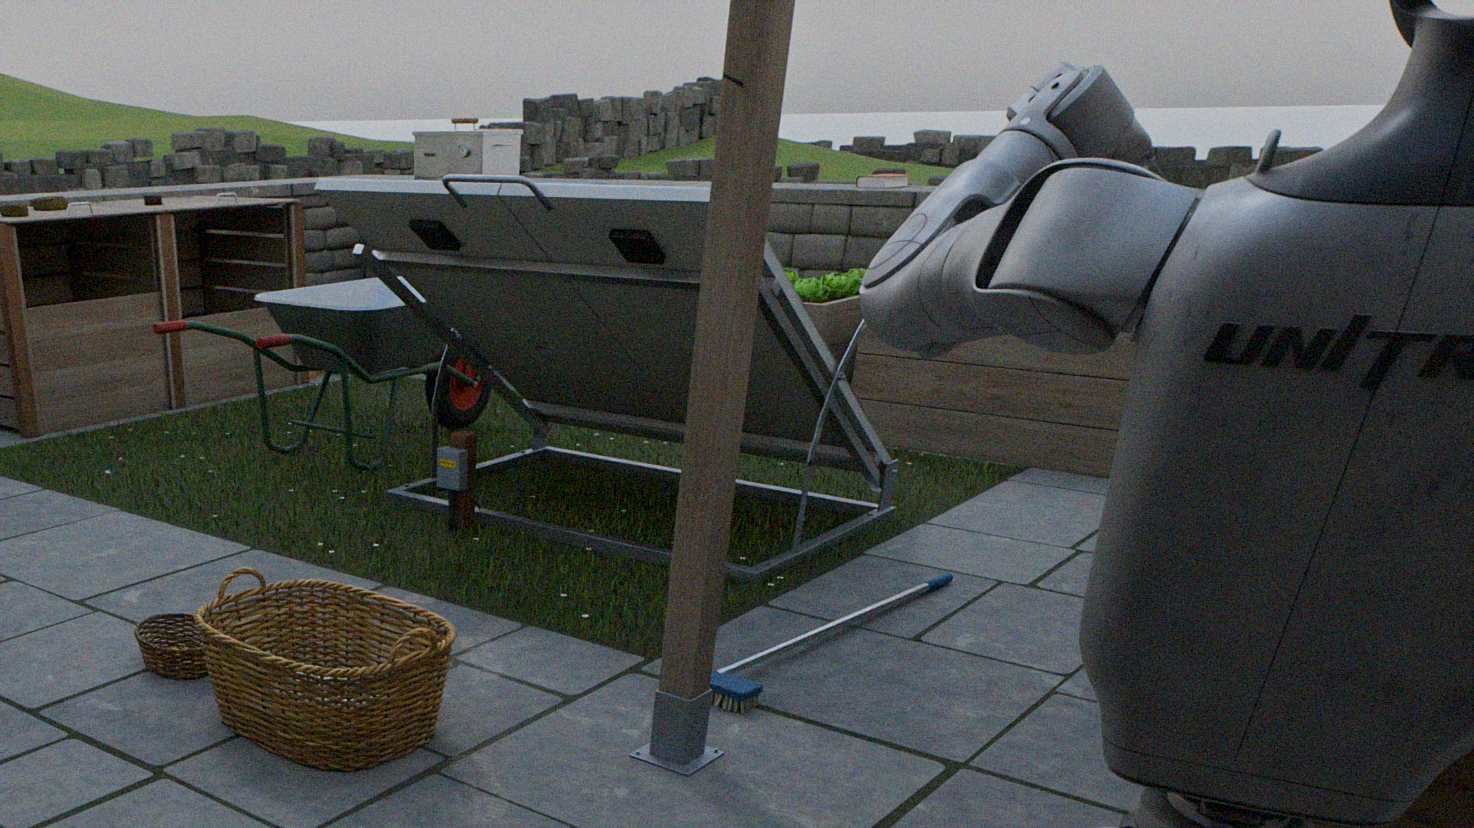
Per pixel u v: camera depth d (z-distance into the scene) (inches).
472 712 112.06
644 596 138.50
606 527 161.53
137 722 111.25
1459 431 21.69
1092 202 24.62
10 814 96.76
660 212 121.15
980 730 107.22
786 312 130.26
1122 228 24.18
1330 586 23.65
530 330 161.38
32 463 196.82
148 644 118.62
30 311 205.47
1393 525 22.74
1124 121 31.79
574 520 164.80
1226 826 27.38
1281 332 22.29
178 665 118.22
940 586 139.64
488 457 195.22
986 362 183.95
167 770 102.94
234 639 102.35
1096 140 31.90
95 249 231.82
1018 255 25.61
